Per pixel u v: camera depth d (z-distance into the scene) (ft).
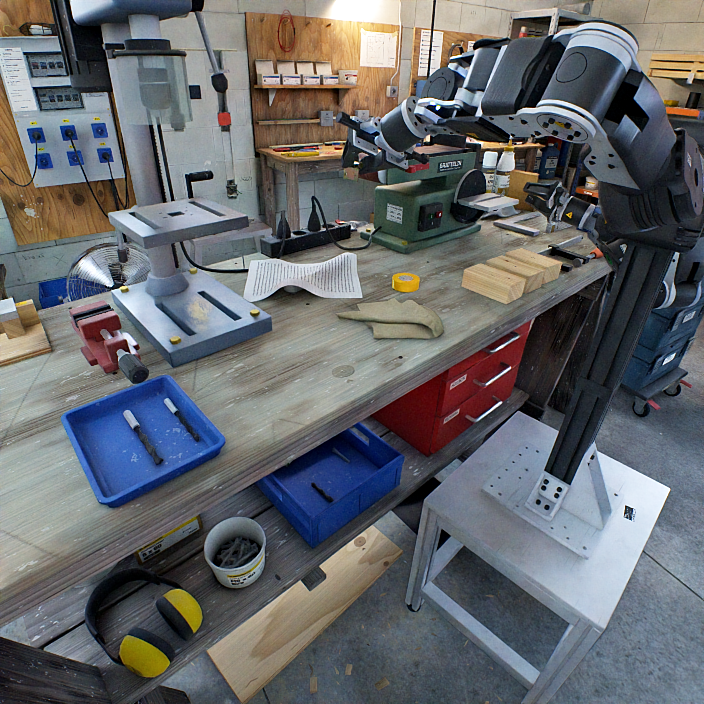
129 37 2.206
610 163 1.396
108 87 2.458
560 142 13.363
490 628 3.844
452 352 2.672
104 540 1.519
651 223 1.677
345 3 8.913
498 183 5.585
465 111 1.683
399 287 3.261
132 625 2.821
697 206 1.583
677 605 3.987
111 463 1.776
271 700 3.346
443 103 1.615
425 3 9.779
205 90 8.111
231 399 2.164
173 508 1.705
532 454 3.531
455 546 4.056
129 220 2.318
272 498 3.620
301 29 8.681
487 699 3.368
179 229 2.191
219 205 2.593
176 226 2.229
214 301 2.903
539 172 12.837
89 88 2.442
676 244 2.089
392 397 2.459
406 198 3.862
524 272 3.273
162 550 3.280
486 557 2.928
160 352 2.465
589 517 2.946
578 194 13.930
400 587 4.169
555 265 3.443
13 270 8.112
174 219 2.336
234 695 3.367
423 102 1.680
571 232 4.684
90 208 8.276
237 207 9.529
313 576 3.270
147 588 3.042
